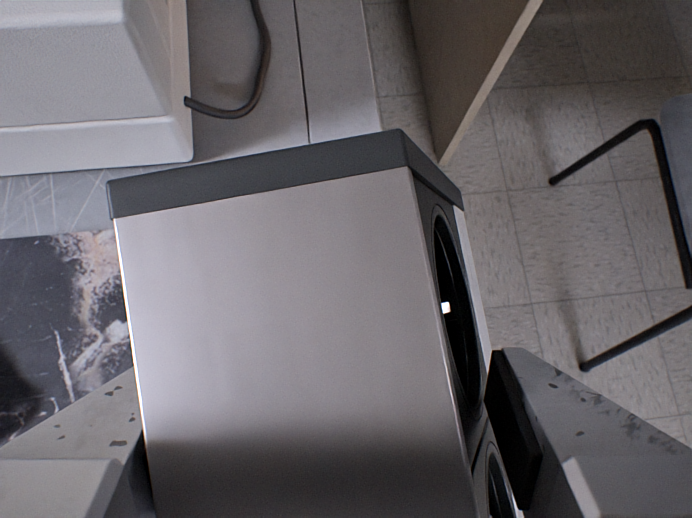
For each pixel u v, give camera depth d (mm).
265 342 84
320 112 443
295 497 82
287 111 441
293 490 82
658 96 1544
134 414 90
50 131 347
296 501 81
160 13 337
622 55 1575
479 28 1050
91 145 371
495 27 975
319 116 441
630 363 1322
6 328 376
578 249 1396
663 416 1292
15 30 258
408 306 84
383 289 85
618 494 71
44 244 394
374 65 1506
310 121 440
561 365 1309
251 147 430
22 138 351
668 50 1591
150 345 84
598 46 1578
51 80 298
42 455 81
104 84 307
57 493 71
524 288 1356
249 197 86
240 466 82
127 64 292
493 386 107
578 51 1568
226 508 81
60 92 309
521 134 1478
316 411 83
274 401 83
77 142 364
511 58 1544
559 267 1378
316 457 82
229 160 86
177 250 85
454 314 131
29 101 314
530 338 1322
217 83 443
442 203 119
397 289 85
